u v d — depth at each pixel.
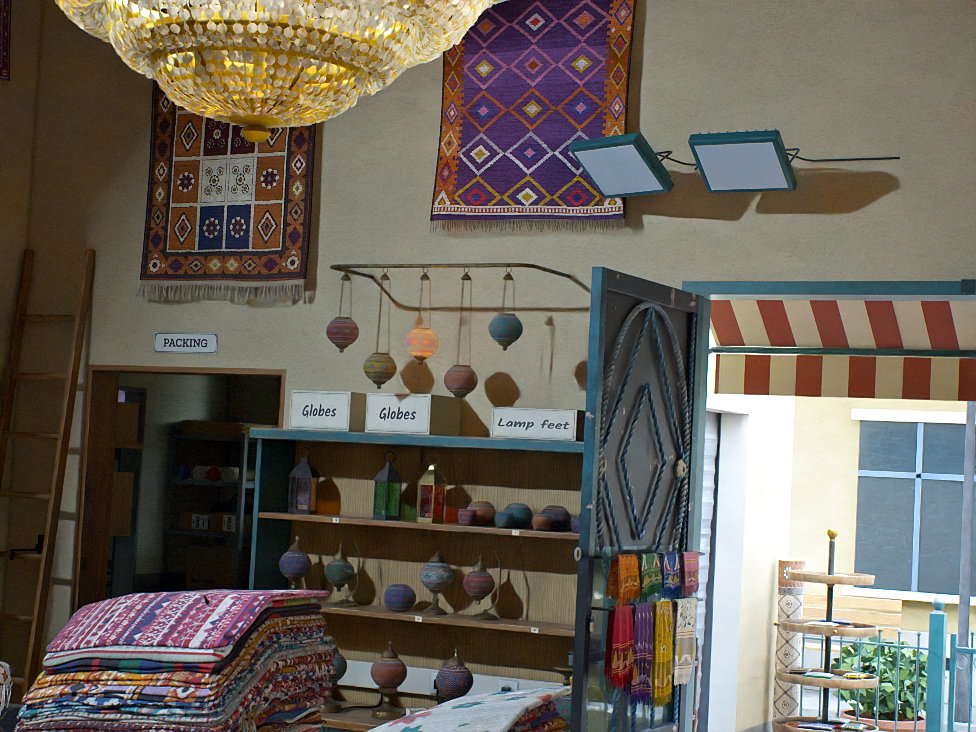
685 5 6.901
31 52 8.298
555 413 6.728
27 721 4.815
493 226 7.205
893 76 6.512
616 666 5.929
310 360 7.550
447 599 7.157
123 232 8.048
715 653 9.285
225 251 7.718
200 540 11.336
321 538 7.443
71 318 8.052
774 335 7.957
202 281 7.781
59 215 8.223
